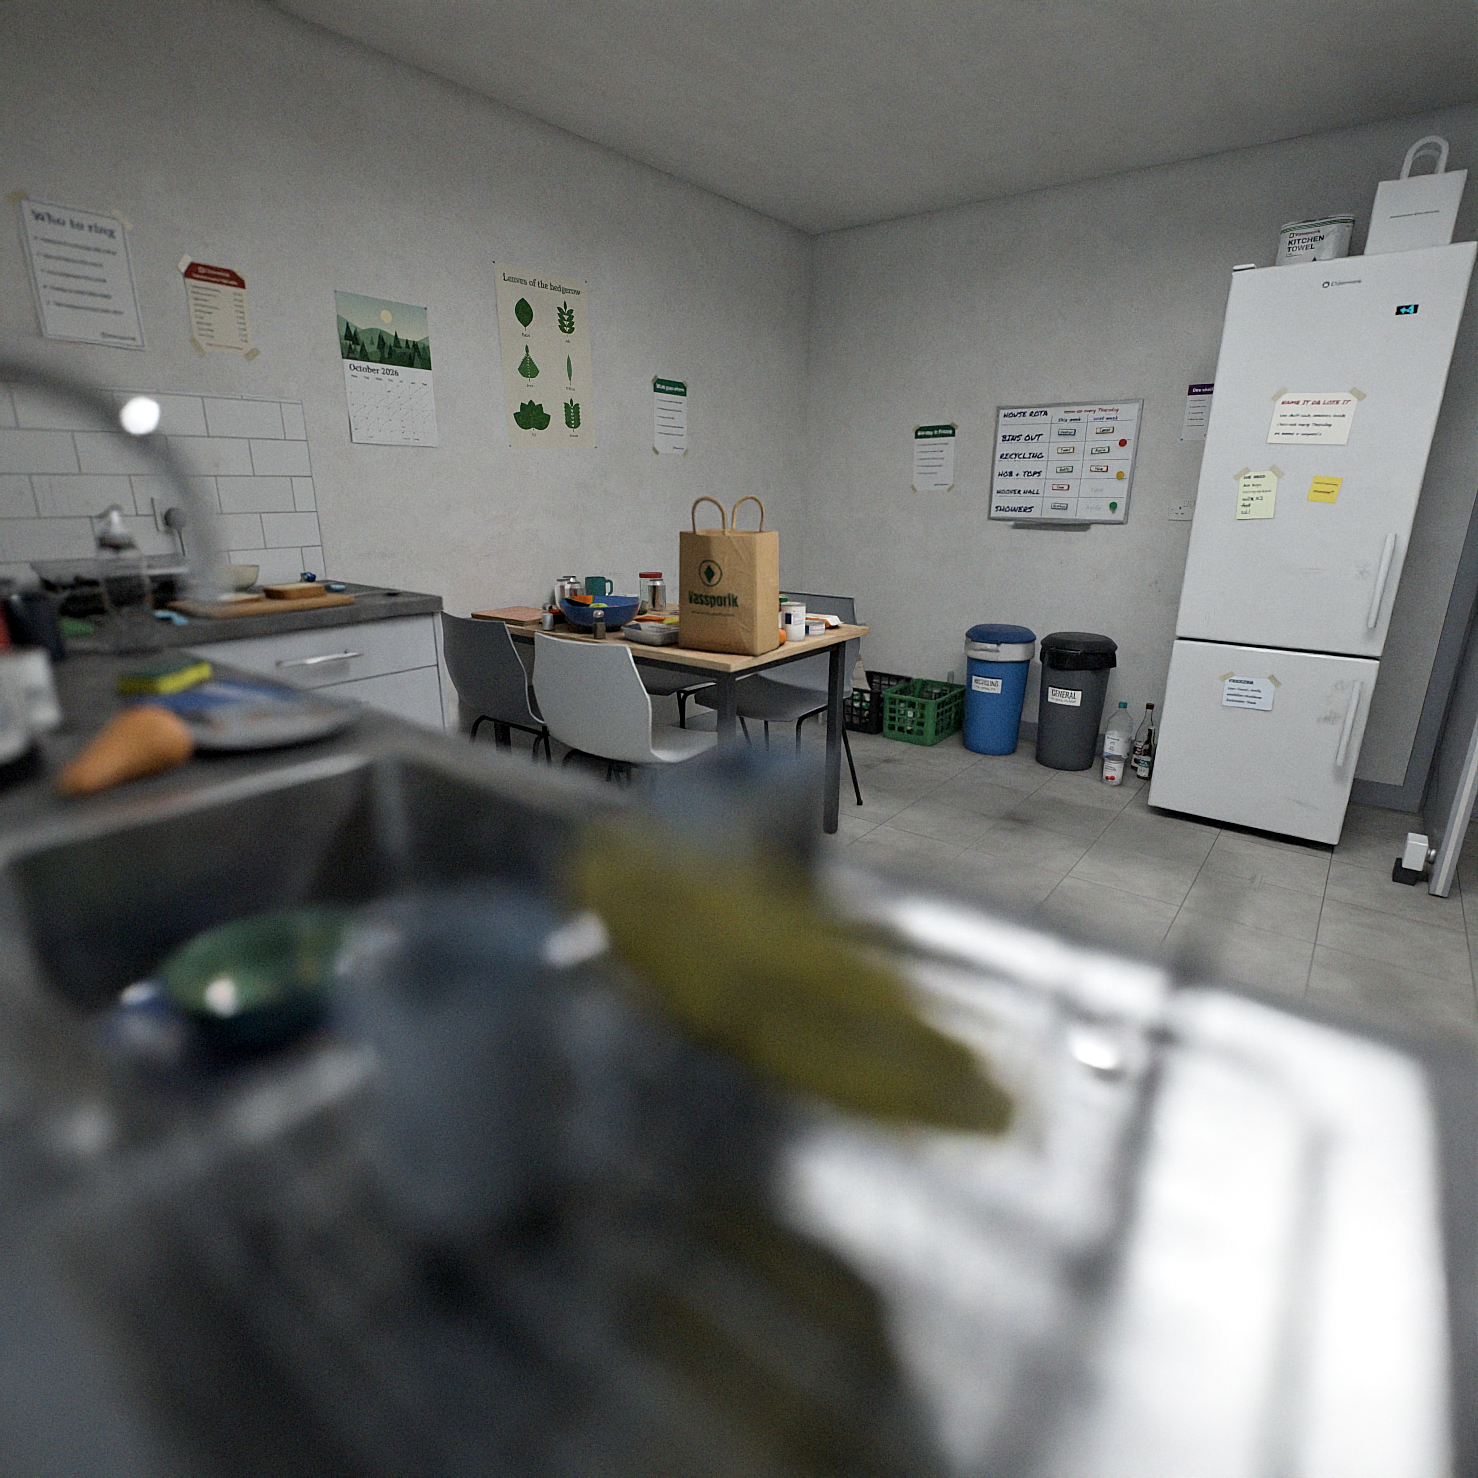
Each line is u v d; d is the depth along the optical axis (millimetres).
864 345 4097
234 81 2123
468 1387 258
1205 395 3280
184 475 524
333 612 1951
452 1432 151
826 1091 275
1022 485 3778
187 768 866
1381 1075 421
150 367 2091
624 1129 300
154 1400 272
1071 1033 419
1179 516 3424
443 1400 157
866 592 4402
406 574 2741
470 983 362
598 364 3217
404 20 2228
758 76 2524
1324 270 2462
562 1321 299
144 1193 350
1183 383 3318
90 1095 394
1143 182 3247
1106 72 2488
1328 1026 463
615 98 2674
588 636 2565
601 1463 258
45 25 1830
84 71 1894
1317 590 2648
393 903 933
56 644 1325
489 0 2133
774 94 2641
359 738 970
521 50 2380
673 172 3311
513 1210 313
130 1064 246
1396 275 2369
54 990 703
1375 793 3225
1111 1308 308
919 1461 259
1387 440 2462
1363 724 2656
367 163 2414
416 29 2272
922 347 3924
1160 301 3302
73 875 706
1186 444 3359
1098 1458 260
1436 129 2726
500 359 2874
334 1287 179
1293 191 2980
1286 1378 281
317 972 752
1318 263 2467
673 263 3433
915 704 4323
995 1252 330
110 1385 274
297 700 1065
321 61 2272
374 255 2476
